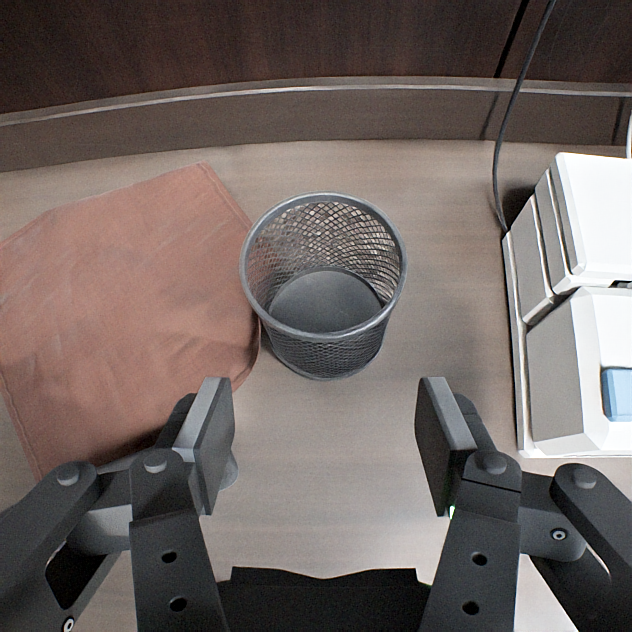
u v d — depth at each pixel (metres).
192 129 0.342
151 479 0.087
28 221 0.353
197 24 0.265
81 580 0.083
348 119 0.335
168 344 0.306
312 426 0.285
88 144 0.349
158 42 0.276
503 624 0.052
